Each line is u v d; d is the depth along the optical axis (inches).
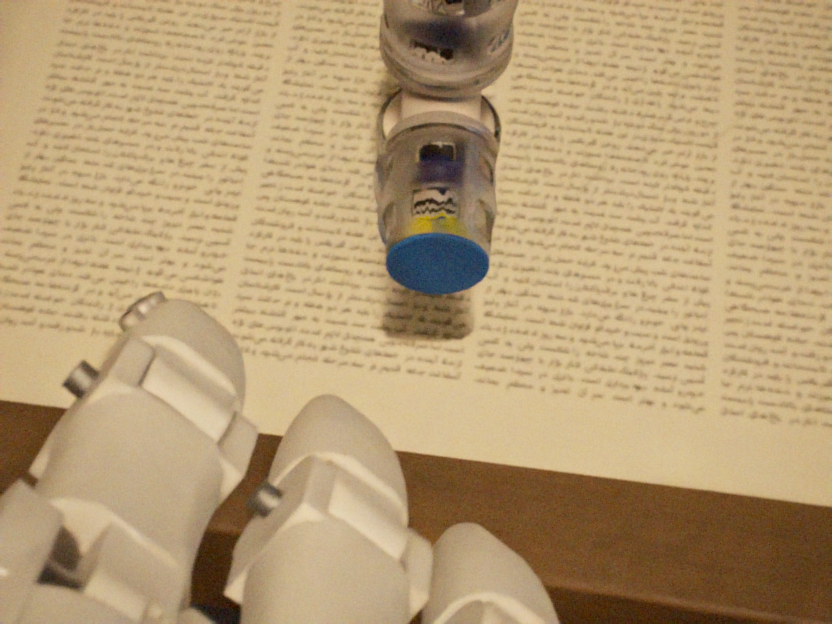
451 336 17.38
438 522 16.38
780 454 16.85
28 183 18.10
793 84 19.15
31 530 4.57
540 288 17.70
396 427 16.84
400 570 6.38
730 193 18.38
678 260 17.94
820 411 17.11
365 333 17.36
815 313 17.68
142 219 17.94
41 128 18.46
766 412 17.08
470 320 17.48
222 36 19.18
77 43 19.05
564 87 19.01
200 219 17.96
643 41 19.38
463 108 15.79
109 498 5.21
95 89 18.75
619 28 19.46
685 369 17.29
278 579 5.99
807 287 17.83
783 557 16.34
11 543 4.45
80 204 18.00
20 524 4.56
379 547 6.40
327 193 18.19
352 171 18.34
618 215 18.19
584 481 16.65
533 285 17.72
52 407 16.83
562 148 18.60
